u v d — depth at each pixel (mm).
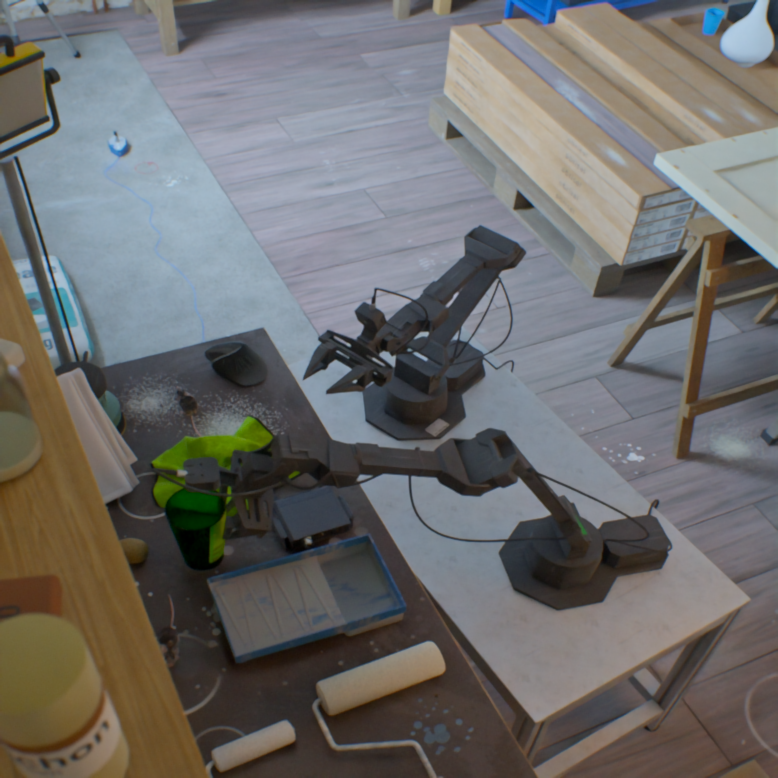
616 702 2286
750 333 3207
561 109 3323
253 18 4608
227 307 3205
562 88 3441
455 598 1759
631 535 1807
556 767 2035
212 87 4152
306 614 1492
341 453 1406
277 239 3447
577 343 3138
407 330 1805
